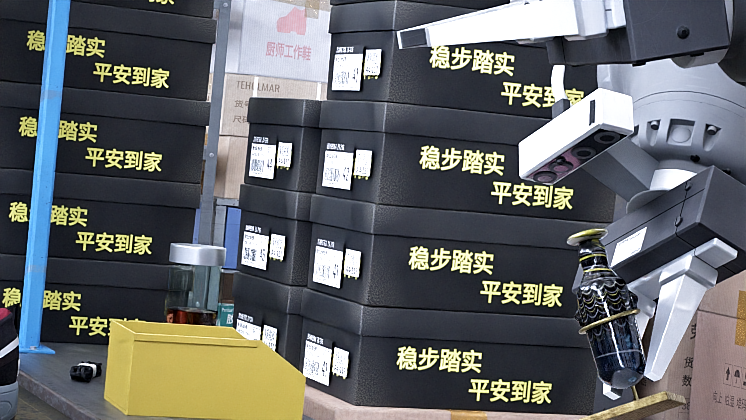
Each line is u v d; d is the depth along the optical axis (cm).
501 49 227.8
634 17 78.7
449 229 226.7
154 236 274.1
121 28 269.5
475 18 80.1
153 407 207.8
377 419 223.5
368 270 223.7
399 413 224.5
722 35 79.5
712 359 505.5
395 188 223.5
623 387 111.3
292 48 586.4
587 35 79.4
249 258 256.3
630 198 117.7
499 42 227.5
